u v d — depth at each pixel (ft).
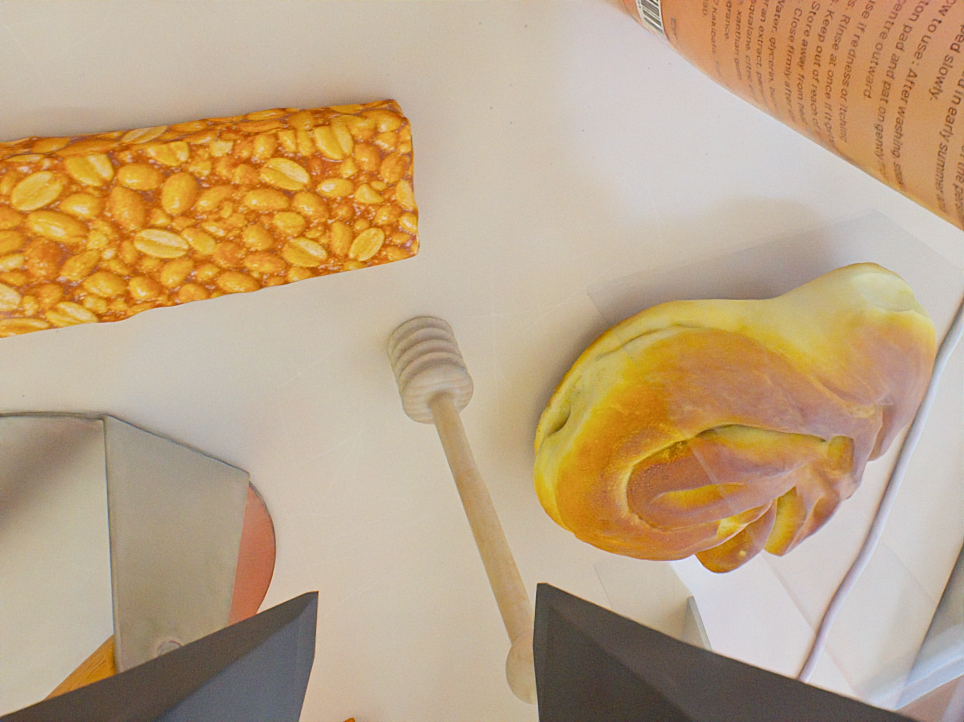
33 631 0.728
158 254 0.574
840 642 1.548
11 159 0.510
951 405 1.291
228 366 0.694
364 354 0.750
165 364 0.668
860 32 0.404
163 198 0.557
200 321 0.663
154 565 0.582
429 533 0.903
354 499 0.830
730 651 1.364
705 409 0.764
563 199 0.765
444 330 0.749
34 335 0.610
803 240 0.943
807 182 0.900
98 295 0.568
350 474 0.812
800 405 0.790
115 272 0.567
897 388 0.843
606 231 0.806
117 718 0.212
